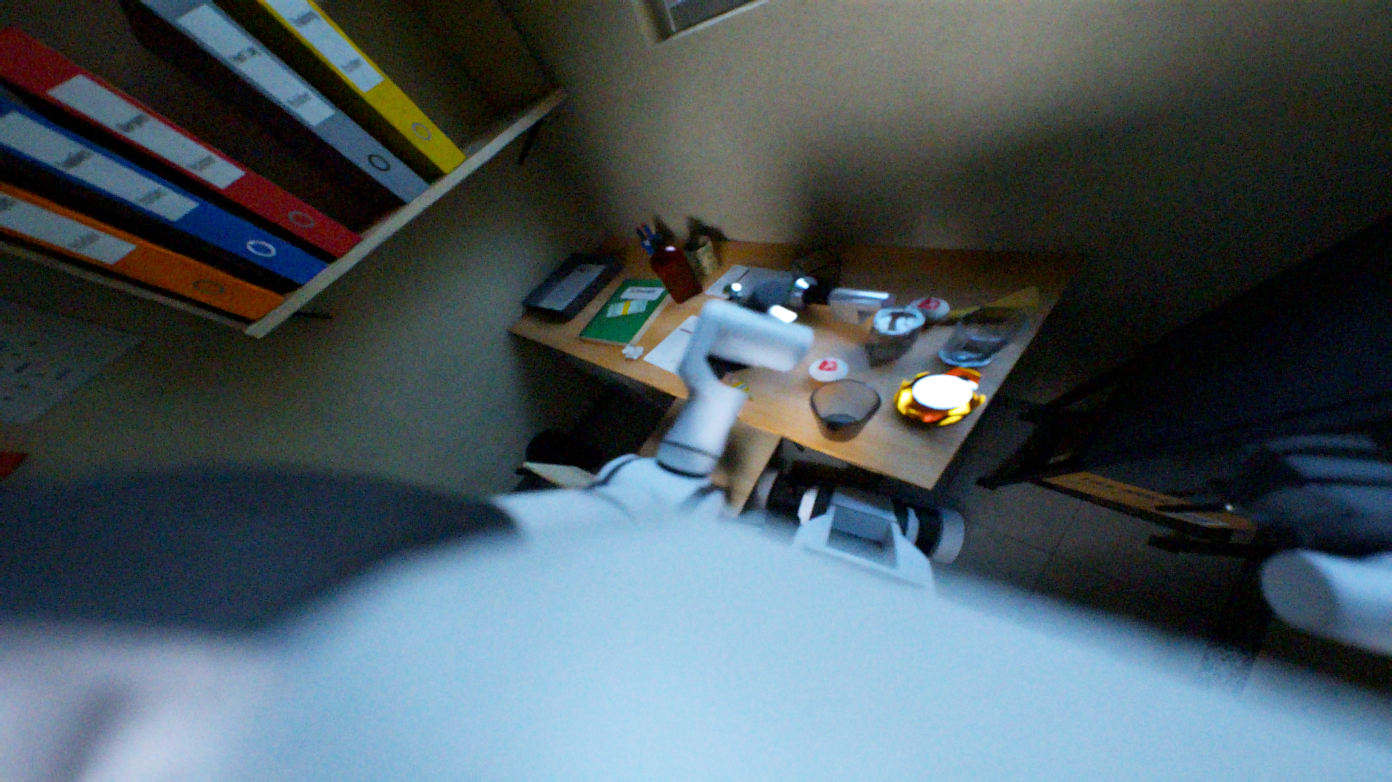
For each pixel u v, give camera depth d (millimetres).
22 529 68
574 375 1509
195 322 691
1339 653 566
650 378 779
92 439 675
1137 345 677
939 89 456
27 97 422
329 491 119
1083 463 607
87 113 402
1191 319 583
